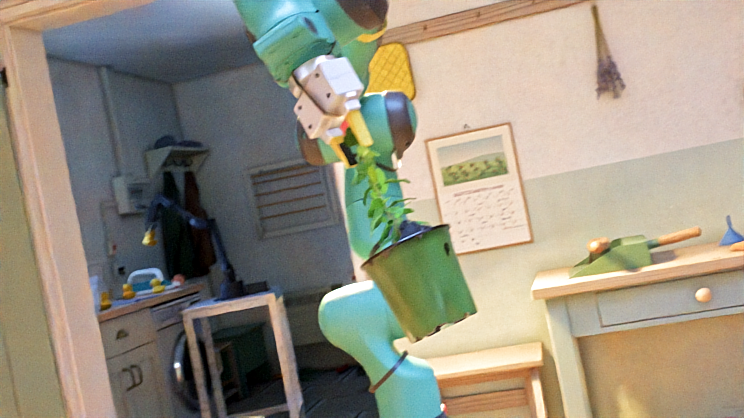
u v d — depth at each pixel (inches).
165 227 231.00
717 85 91.71
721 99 91.69
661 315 81.30
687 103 92.47
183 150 239.26
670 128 92.98
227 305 170.46
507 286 97.69
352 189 59.26
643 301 81.61
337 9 41.99
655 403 94.65
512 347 96.64
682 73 92.44
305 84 38.89
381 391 56.89
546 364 97.12
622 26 93.60
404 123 56.68
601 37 92.12
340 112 38.34
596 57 94.36
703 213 92.61
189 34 201.45
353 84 37.73
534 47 95.80
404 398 56.17
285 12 38.69
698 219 92.75
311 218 248.64
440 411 57.47
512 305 97.67
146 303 169.41
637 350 94.82
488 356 95.43
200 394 170.02
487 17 96.19
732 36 91.15
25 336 108.94
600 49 91.86
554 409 97.15
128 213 217.34
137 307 165.77
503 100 96.84
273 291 173.85
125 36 191.95
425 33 97.83
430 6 98.19
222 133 253.57
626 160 94.14
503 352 95.63
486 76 97.14
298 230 248.95
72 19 117.04
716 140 91.99
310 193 248.35
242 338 236.60
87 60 207.45
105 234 204.91
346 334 56.76
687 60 92.27
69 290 115.46
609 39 93.97
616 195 94.55
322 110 38.18
